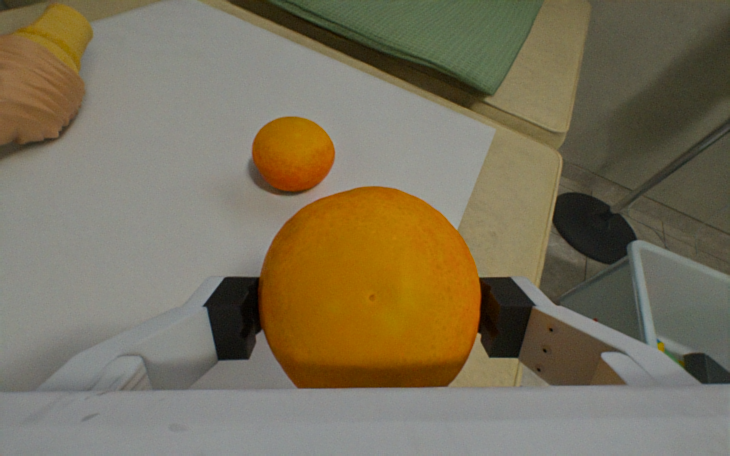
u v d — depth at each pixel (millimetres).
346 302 67
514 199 307
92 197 228
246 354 81
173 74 329
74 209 220
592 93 1205
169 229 223
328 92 358
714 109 1068
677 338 1013
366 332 66
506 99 425
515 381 210
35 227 208
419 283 68
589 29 1083
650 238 1325
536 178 332
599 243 1216
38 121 224
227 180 258
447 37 447
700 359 915
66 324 178
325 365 68
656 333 1035
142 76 319
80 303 185
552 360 75
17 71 215
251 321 85
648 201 1369
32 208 215
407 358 66
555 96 452
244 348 80
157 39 363
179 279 203
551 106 433
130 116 283
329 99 350
